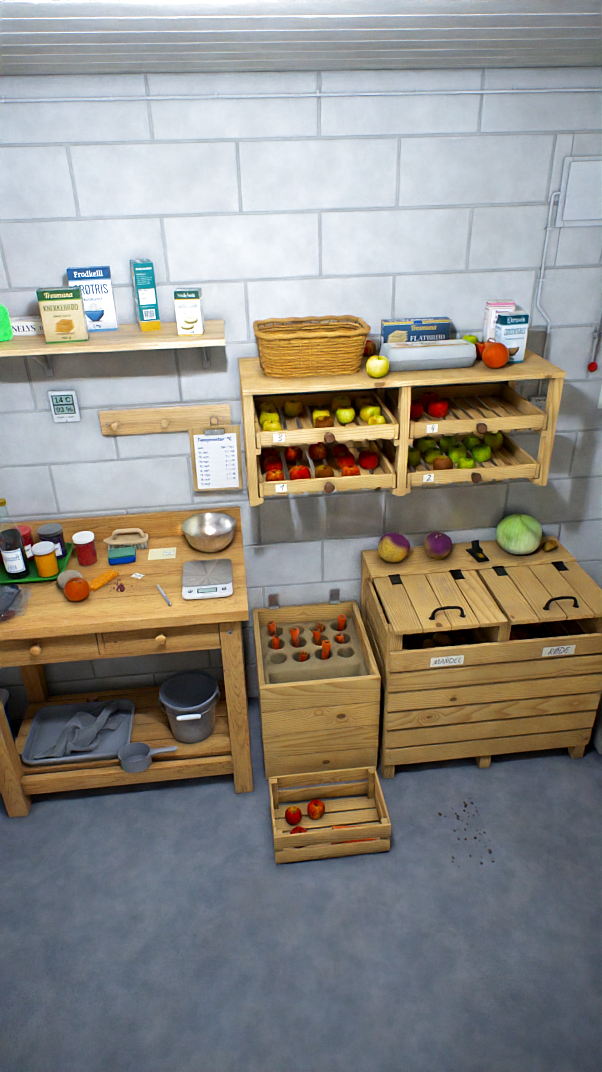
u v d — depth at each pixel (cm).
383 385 203.7
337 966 204.0
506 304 222.9
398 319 226.8
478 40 155.2
